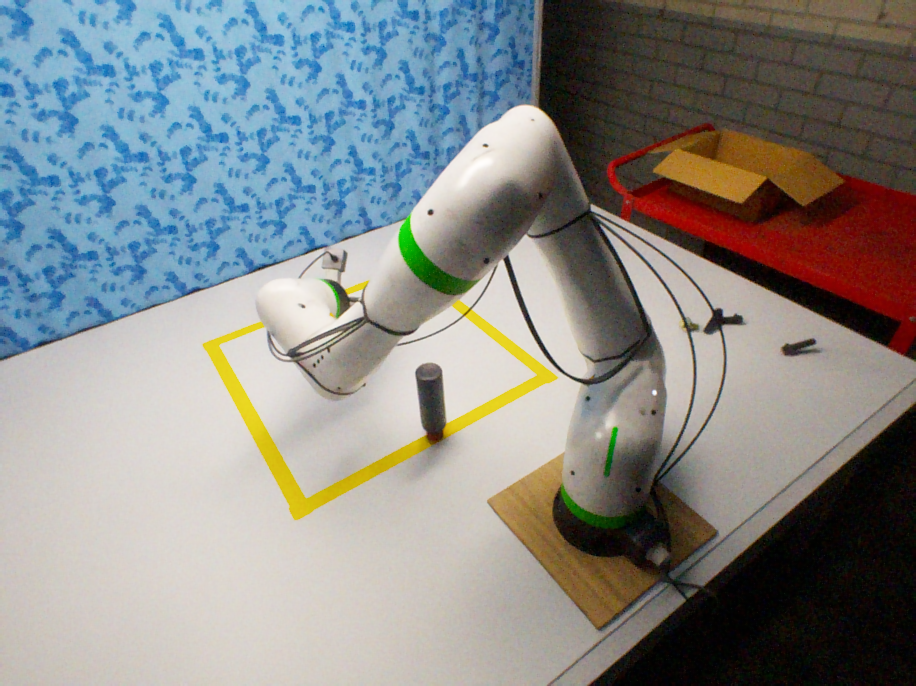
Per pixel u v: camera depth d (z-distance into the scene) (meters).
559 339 1.348
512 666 0.802
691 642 0.889
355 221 1.761
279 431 1.166
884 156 1.766
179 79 1.305
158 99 1.306
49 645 0.855
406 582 0.904
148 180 1.386
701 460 1.059
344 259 1.130
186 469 1.101
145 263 1.472
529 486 1.022
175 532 0.995
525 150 0.677
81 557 0.966
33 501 1.060
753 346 1.295
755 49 1.949
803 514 1.576
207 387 1.279
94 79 1.219
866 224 1.644
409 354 1.333
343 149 1.619
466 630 0.843
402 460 1.093
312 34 1.421
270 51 1.390
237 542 0.974
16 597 0.916
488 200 0.618
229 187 1.498
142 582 0.926
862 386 1.183
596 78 2.545
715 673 1.485
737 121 2.101
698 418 1.138
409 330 0.817
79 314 1.450
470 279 0.707
